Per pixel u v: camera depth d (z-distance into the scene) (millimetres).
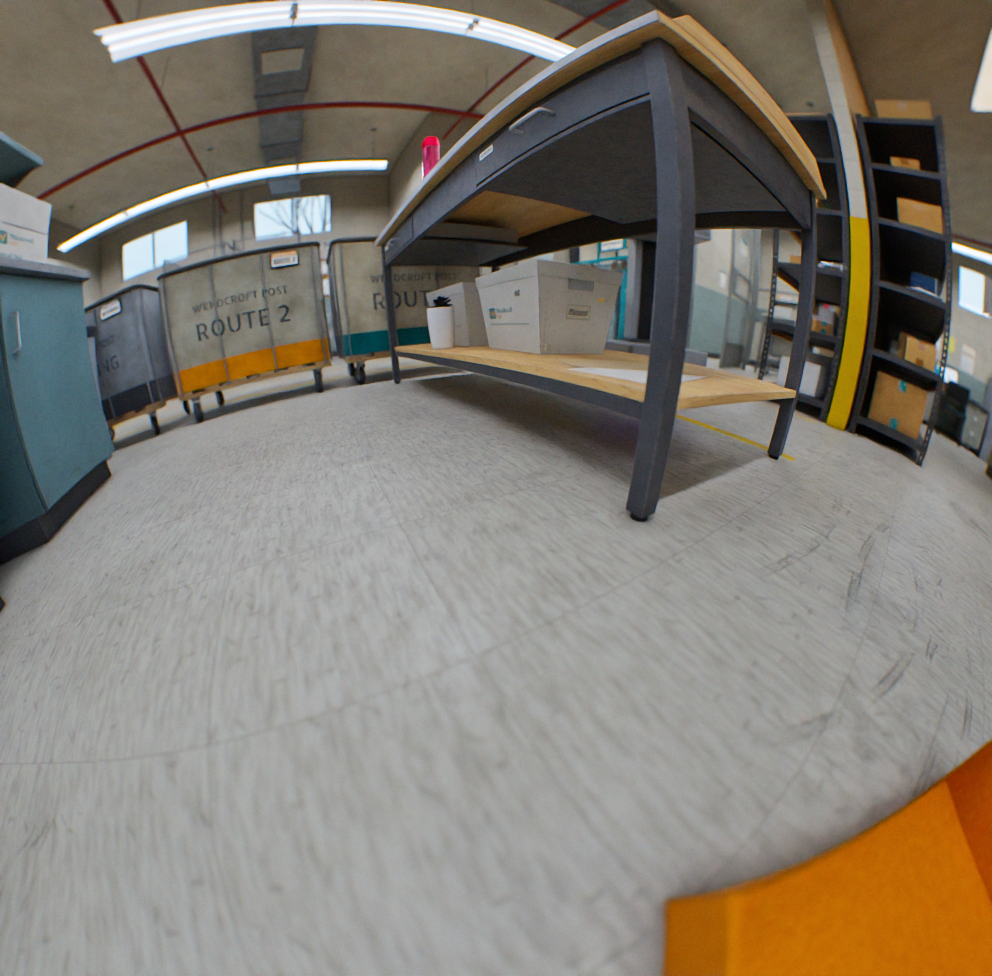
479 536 545
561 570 469
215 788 193
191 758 210
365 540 539
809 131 640
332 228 4450
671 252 350
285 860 156
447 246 1287
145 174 1509
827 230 1077
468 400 1422
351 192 4206
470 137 548
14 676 159
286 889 134
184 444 1184
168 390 1484
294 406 1595
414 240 1134
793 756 206
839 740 199
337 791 218
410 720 283
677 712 275
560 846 185
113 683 250
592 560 485
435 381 1931
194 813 164
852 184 599
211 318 1349
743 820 172
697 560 473
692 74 190
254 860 148
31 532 454
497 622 391
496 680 323
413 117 2585
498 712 292
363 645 359
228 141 1866
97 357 1028
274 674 314
